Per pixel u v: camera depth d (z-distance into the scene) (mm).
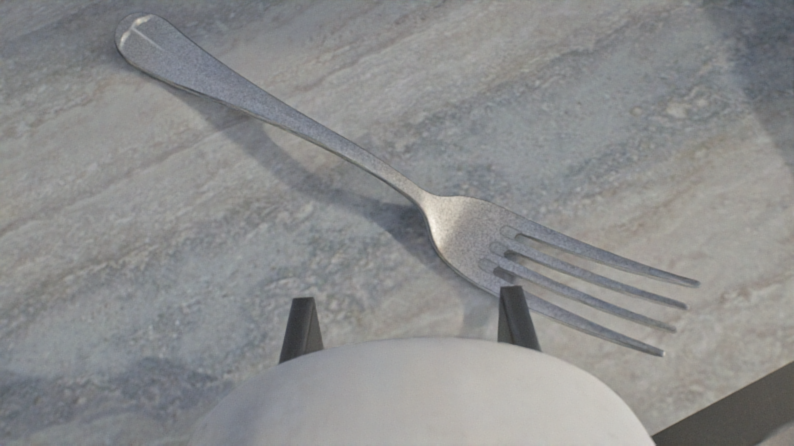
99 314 168
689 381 147
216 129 189
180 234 176
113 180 185
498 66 189
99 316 168
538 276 153
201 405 156
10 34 213
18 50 210
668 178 169
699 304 154
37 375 163
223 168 183
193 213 178
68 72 204
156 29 201
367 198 175
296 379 76
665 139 173
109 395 159
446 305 160
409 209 172
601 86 182
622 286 140
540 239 159
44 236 180
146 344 164
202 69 194
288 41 200
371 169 164
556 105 181
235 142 187
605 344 153
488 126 181
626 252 161
